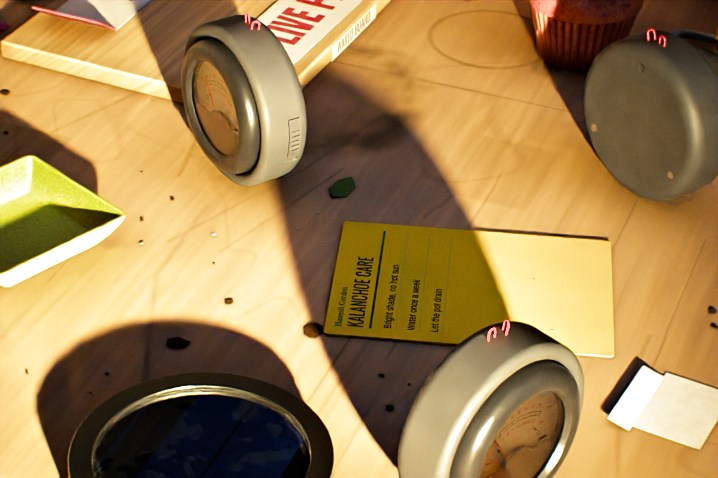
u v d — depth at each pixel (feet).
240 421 2.837
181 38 3.886
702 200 3.497
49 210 3.370
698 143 3.322
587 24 3.792
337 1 4.040
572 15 3.787
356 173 3.540
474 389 2.554
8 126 3.647
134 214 3.401
